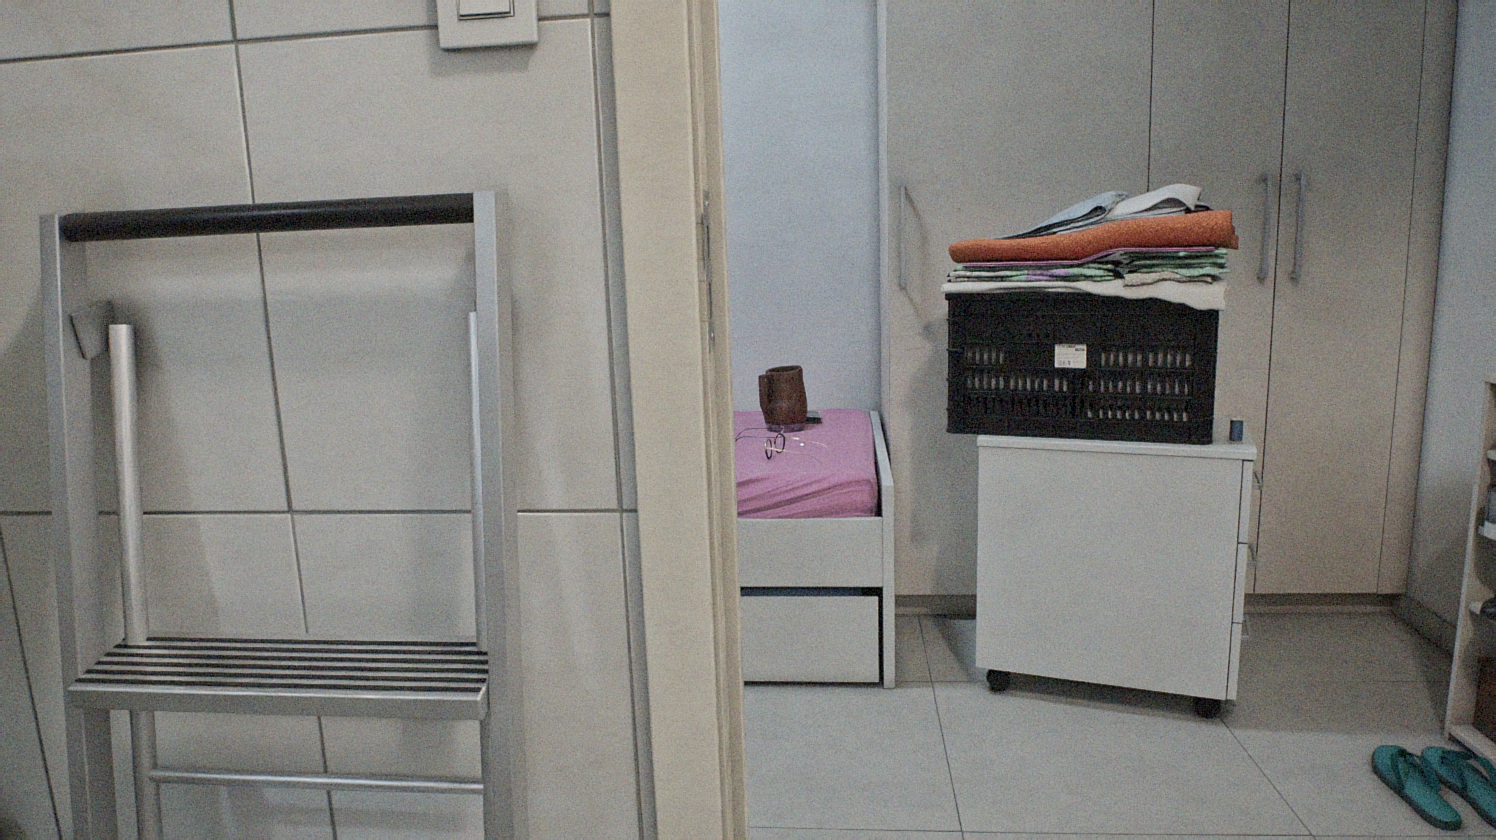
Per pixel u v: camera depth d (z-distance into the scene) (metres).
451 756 0.890
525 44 0.757
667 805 0.864
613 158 0.772
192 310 0.831
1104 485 2.004
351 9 0.769
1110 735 1.994
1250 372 2.423
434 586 0.859
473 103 0.774
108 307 0.824
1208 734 1.979
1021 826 1.695
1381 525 2.463
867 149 2.959
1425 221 2.313
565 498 0.831
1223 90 2.303
